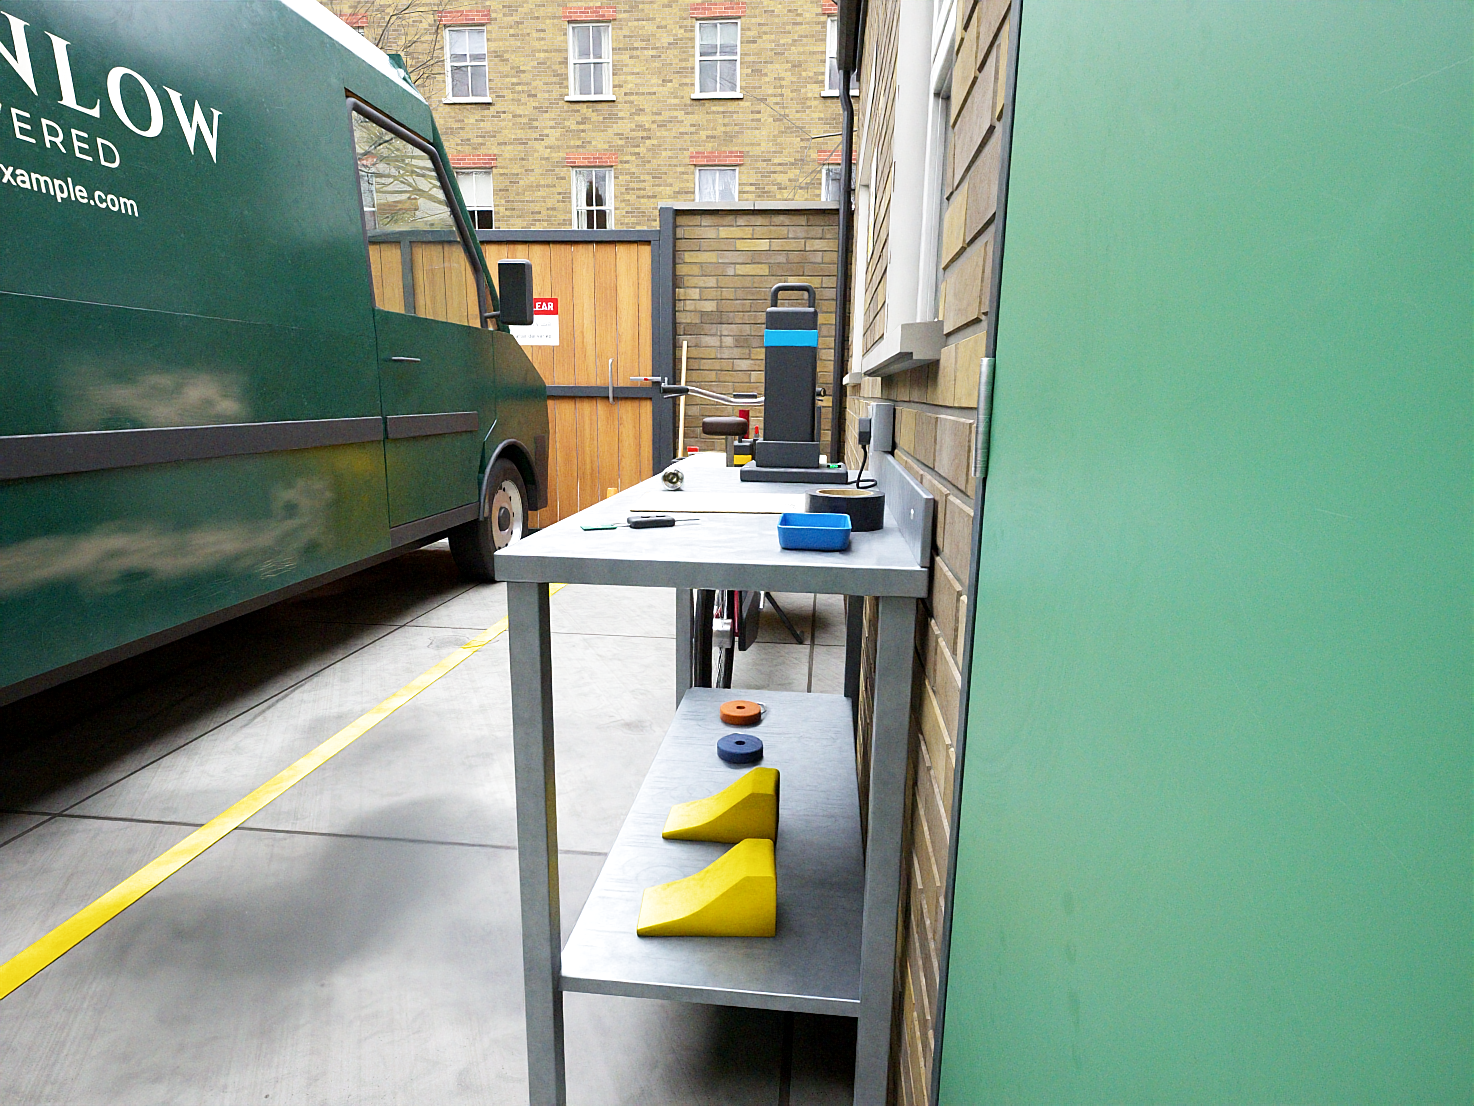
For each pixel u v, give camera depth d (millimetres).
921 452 1056
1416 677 171
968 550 693
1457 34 166
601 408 5464
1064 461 429
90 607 1950
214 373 2317
